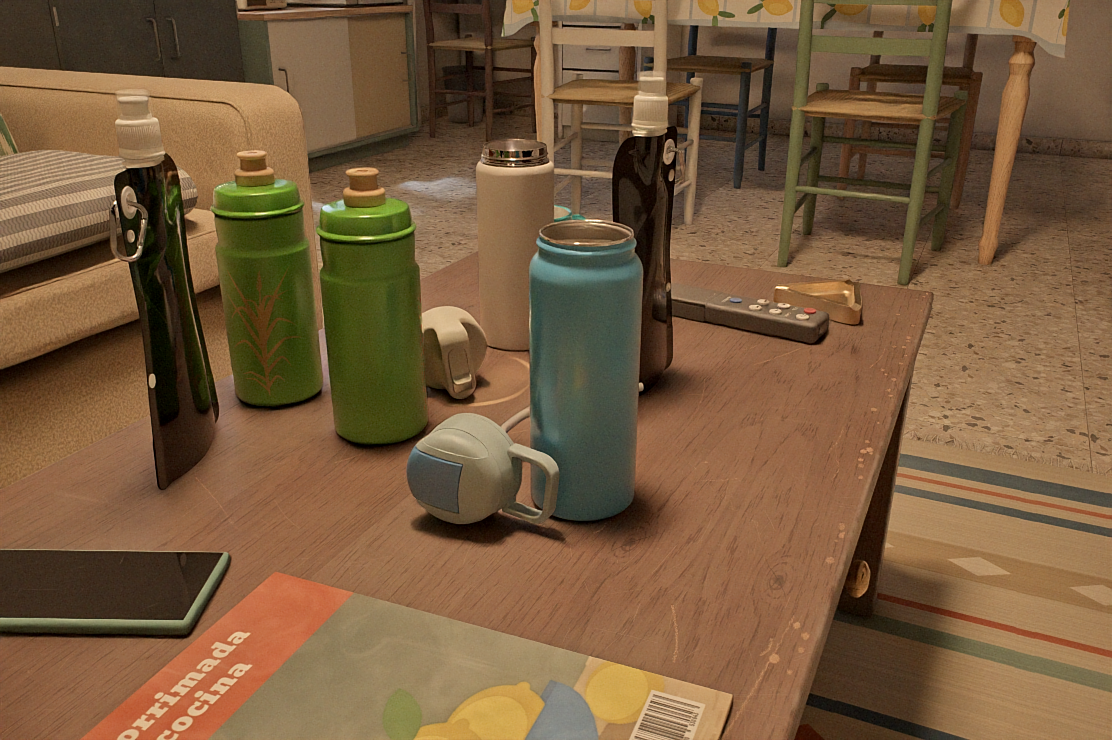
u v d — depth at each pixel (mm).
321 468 705
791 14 2650
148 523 635
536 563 594
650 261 787
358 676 492
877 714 1072
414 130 4440
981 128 4449
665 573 585
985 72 4361
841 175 3451
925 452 1654
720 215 3255
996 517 1459
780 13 2663
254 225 738
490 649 512
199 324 736
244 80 3449
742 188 3657
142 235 608
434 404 809
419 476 615
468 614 547
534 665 500
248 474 696
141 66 3035
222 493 671
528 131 4897
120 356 1336
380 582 575
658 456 725
